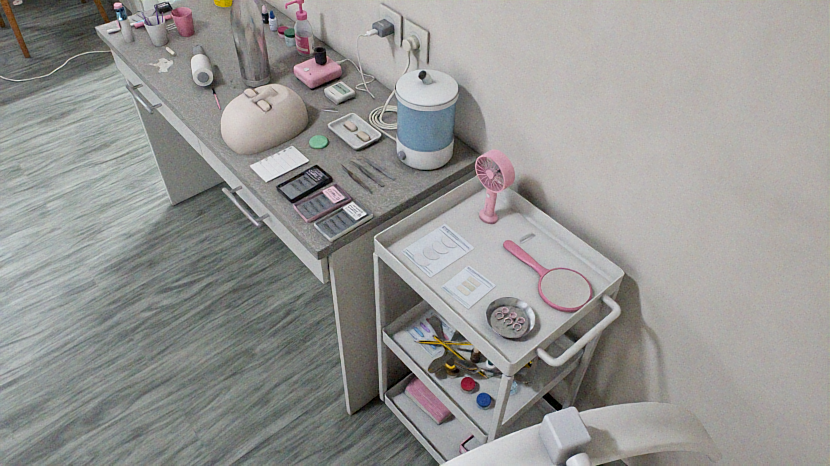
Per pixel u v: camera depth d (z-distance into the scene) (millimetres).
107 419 1902
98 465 1806
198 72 1699
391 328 1644
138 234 2417
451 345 1639
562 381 1800
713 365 1316
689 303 1286
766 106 972
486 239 1449
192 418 1911
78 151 2739
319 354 2076
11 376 1991
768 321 1157
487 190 1431
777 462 1306
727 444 1396
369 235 1445
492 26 1345
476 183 1547
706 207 1144
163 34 1868
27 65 3179
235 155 1557
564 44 1219
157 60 1837
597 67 1184
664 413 563
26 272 2277
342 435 1887
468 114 1552
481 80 1455
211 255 2355
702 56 1014
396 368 1958
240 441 1866
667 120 1121
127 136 2817
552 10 1202
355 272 1494
